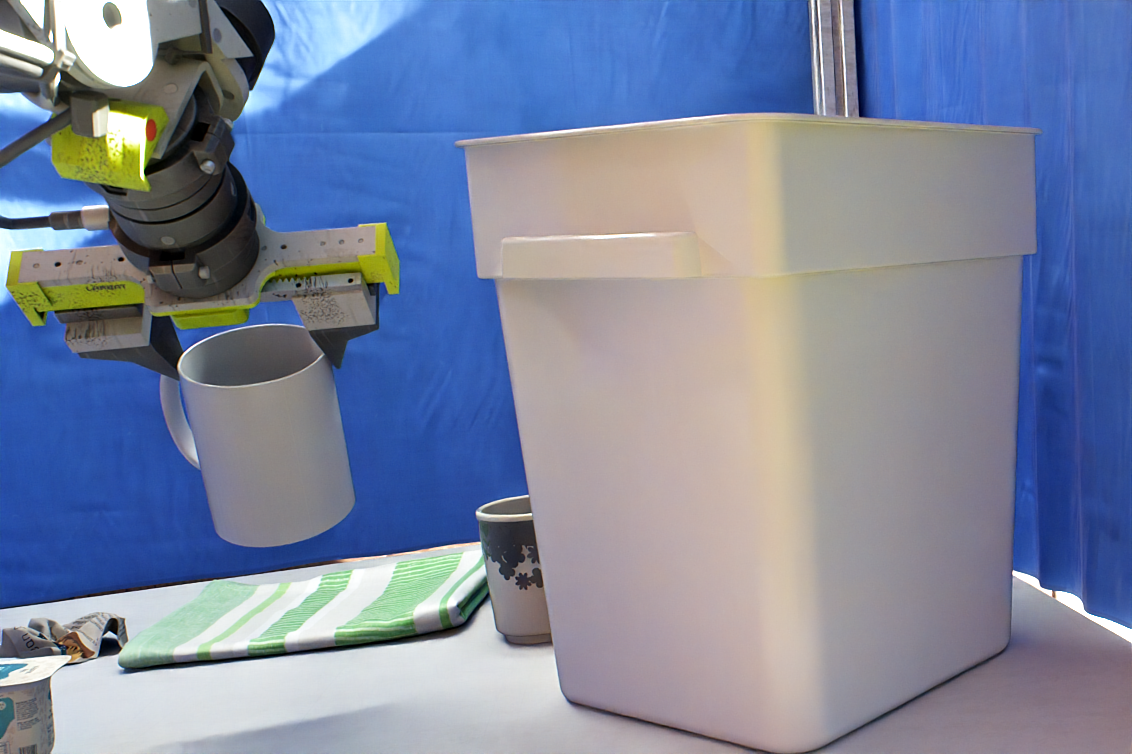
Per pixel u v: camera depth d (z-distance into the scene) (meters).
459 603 1.027
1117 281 0.948
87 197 1.156
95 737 0.838
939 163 0.813
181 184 0.662
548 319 0.803
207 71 0.680
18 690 0.771
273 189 1.221
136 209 0.667
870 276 0.770
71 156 0.631
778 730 0.761
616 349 0.775
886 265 0.776
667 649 0.797
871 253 0.763
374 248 0.760
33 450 1.152
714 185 0.707
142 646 0.966
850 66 1.409
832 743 0.785
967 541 0.877
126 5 0.618
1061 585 1.079
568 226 0.774
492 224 0.811
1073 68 0.965
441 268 1.288
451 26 1.268
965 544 0.876
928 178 0.805
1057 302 1.044
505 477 1.330
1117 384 0.961
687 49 1.371
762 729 0.764
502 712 0.855
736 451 0.736
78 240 1.156
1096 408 0.984
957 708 0.833
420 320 1.286
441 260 1.287
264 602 1.091
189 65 0.671
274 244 0.748
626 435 0.783
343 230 0.761
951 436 0.852
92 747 0.821
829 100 1.402
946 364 0.840
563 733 0.816
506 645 0.993
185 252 0.693
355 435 1.266
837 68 1.412
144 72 0.628
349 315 0.775
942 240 0.820
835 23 1.406
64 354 1.160
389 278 0.774
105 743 0.827
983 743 0.777
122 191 0.652
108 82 0.608
